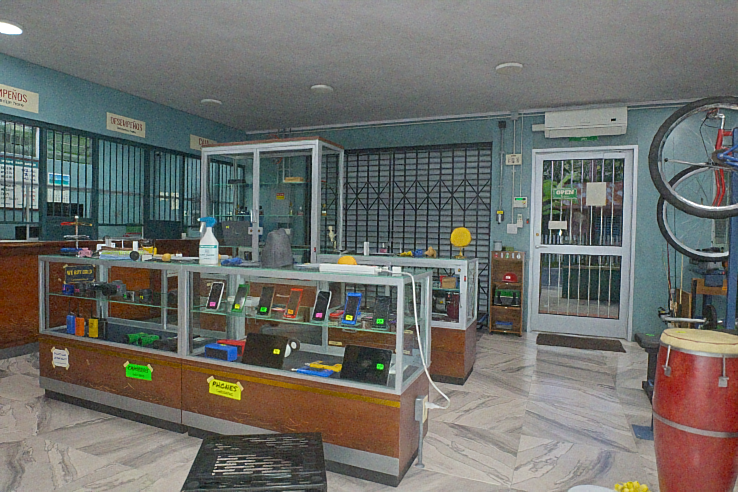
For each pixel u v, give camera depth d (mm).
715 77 4055
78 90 4450
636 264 4940
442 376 3508
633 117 4922
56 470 2099
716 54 3540
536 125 5256
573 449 2432
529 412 2944
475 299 3821
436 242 6019
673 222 4796
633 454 2375
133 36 3465
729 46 3379
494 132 5499
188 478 1686
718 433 1676
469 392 3306
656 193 4853
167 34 3427
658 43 3386
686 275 4758
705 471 1707
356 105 5338
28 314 3969
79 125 4476
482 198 5772
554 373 3785
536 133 5314
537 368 3923
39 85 4102
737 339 1756
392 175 6229
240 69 4183
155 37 3483
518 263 5411
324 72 4233
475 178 5806
